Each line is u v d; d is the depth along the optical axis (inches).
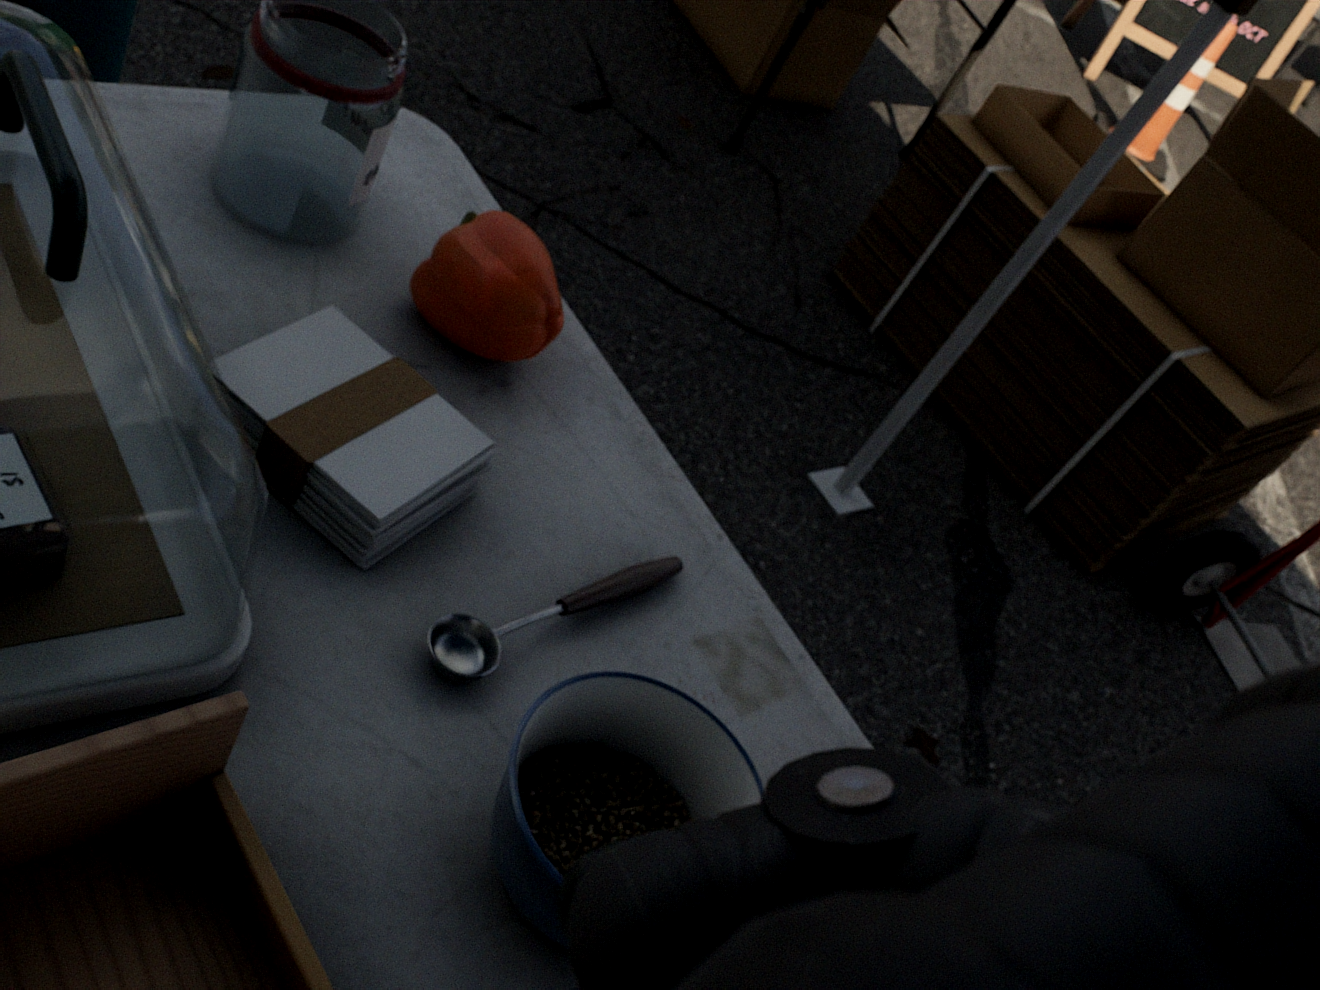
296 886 19.38
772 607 28.40
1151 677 84.67
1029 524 90.61
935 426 93.88
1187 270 84.86
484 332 28.07
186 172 29.44
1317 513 112.72
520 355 28.68
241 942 18.16
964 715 73.82
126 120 29.73
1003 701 76.22
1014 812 3.53
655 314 87.41
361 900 19.68
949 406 95.07
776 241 102.07
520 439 28.39
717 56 120.57
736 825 3.68
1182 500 87.35
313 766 20.83
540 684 24.04
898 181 95.17
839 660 72.23
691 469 77.84
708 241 97.27
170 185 28.89
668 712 21.58
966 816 3.52
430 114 91.80
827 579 76.56
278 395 24.07
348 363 25.50
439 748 22.12
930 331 95.14
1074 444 88.15
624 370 81.56
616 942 3.40
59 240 18.19
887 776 3.77
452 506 25.87
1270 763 2.11
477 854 21.08
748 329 91.41
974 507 88.94
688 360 85.48
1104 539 87.64
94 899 17.67
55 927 17.21
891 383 95.21
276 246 29.10
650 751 22.08
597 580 26.52
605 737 21.98
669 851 3.56
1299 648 95.72
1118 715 80.30
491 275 27.57
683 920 3.39
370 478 23.70
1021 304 89.28
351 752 21.31
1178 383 81.96
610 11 117.52
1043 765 73.95
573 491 28.02
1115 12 202.79
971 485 90.67
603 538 27.44
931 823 3.53
